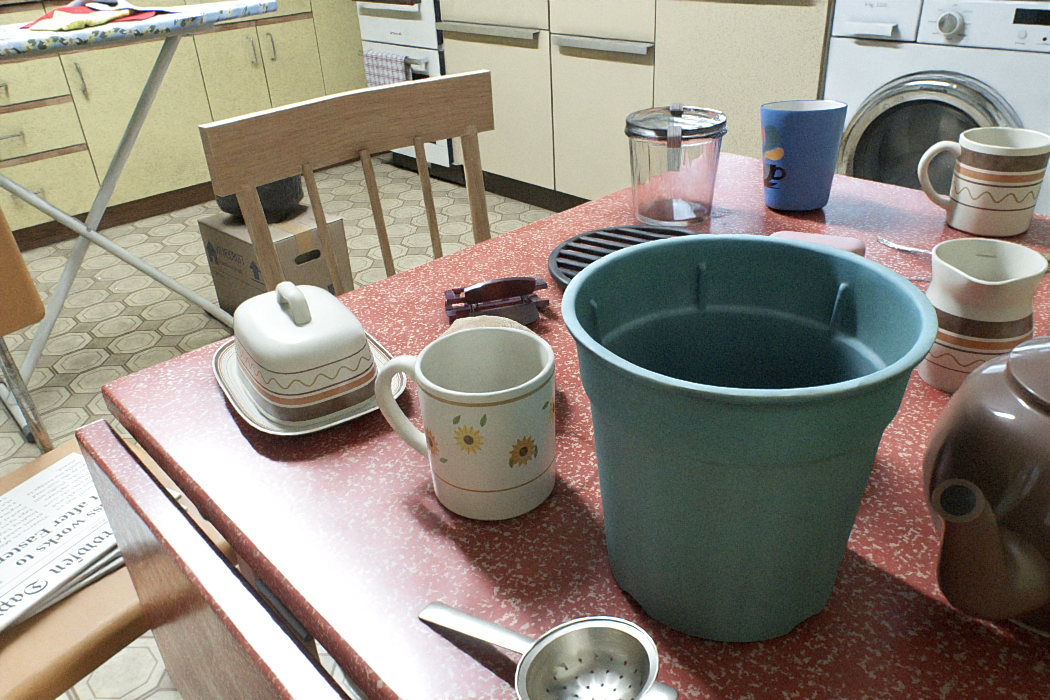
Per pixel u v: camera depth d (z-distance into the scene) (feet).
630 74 8.372
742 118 7.590
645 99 8.347
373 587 1.453
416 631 1.360
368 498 1.674
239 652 1.524
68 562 2.798
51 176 9.932
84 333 8.044
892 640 1.291
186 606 1.798
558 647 1.258
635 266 1.414
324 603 1.426
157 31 6.037
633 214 3.064
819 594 1.292
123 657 4.461
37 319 3.402
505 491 1.547
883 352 1.275
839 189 3.184
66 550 2.852
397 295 2.542
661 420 1.085
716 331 1.492
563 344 2.204
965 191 2.677
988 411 1.224
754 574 1.204
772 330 1.457
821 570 1.250
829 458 1.088
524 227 3.007
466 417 1.460
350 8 11.847
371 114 3.448
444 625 1.342
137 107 6.633
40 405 6.873
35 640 2.589
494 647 1.322
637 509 1.235
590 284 1.334
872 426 1.084
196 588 1.622
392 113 3.493
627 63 8.349
